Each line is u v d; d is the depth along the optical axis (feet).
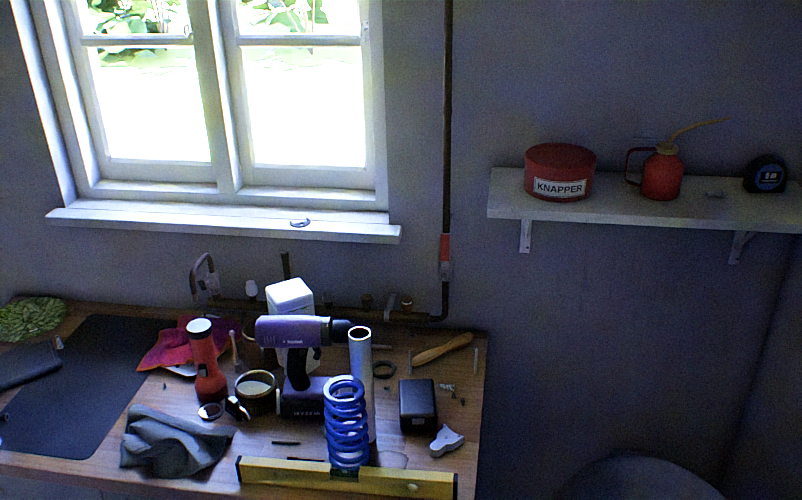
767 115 4.282
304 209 5.360
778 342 4.807
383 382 4.944
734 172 4.496
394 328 5.506
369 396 4.251
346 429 4.036
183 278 5.674
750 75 4.183
